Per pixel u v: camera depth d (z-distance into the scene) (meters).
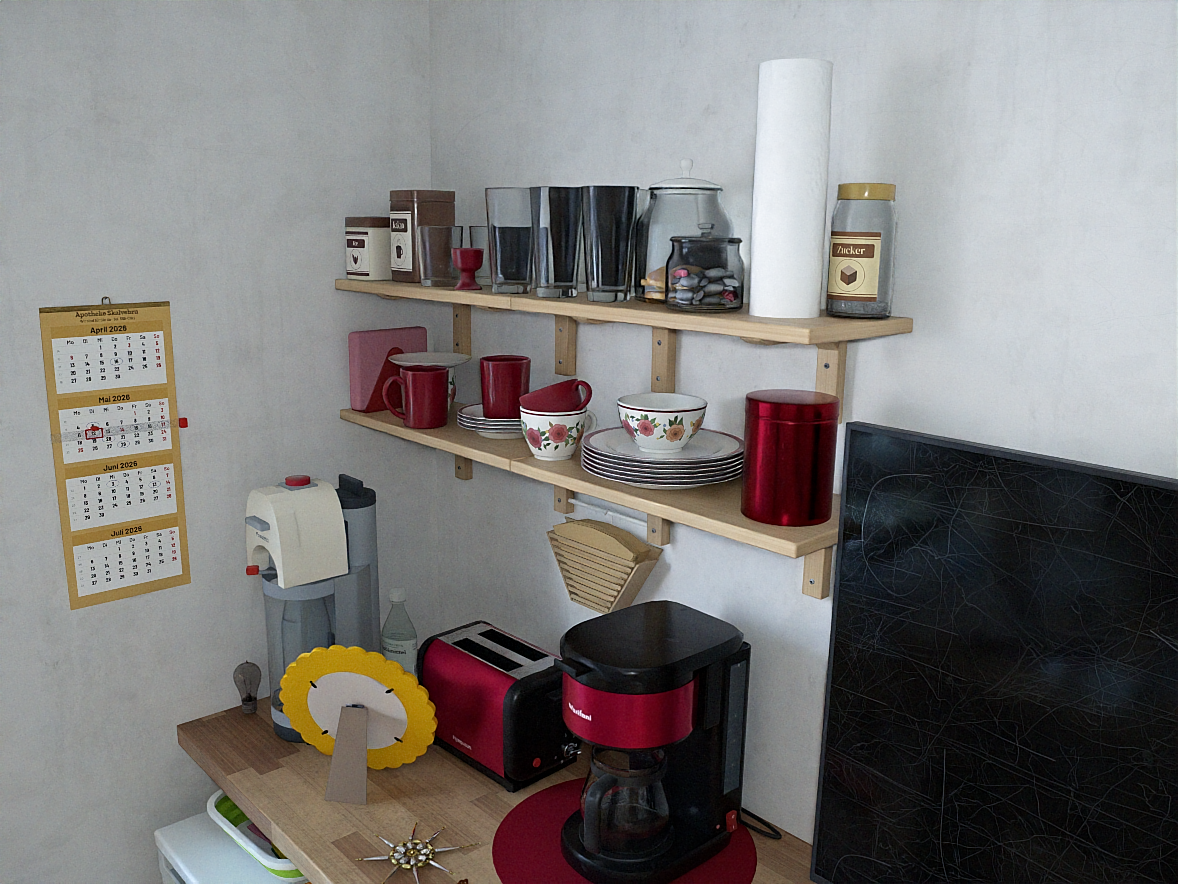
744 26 1.284
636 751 1.222
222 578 1.702
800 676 1.365
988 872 1.022
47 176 1.407
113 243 1.487
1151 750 0.882
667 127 1.406
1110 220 0.986
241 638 1.746
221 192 1.587
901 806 1.093
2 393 1.416
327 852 1.351
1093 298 1.010
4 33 1.336
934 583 1.027
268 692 1.800
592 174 1.532
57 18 1.378
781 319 1.111
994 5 1.040
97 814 1.615
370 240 1.681
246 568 1.598
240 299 1.640
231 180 1.595
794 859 1.352
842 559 1.109
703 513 1.182
